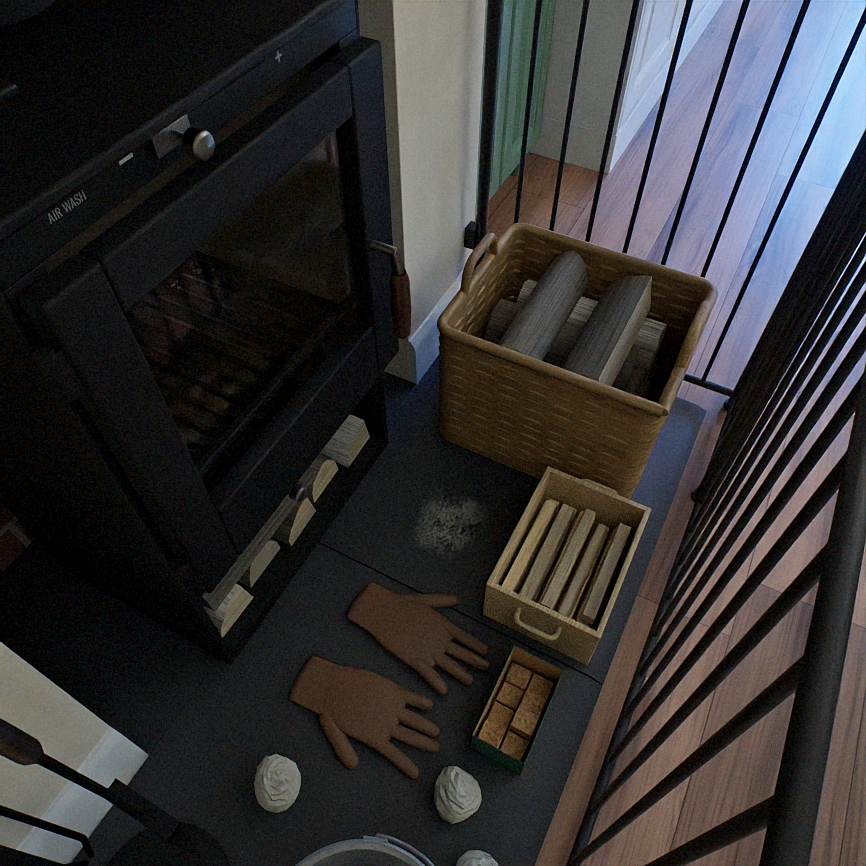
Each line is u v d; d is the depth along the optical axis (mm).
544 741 969
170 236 548
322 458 1159
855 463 359
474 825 907
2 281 468
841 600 311
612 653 1051
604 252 1181
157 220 531
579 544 1065
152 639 1060
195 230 570
